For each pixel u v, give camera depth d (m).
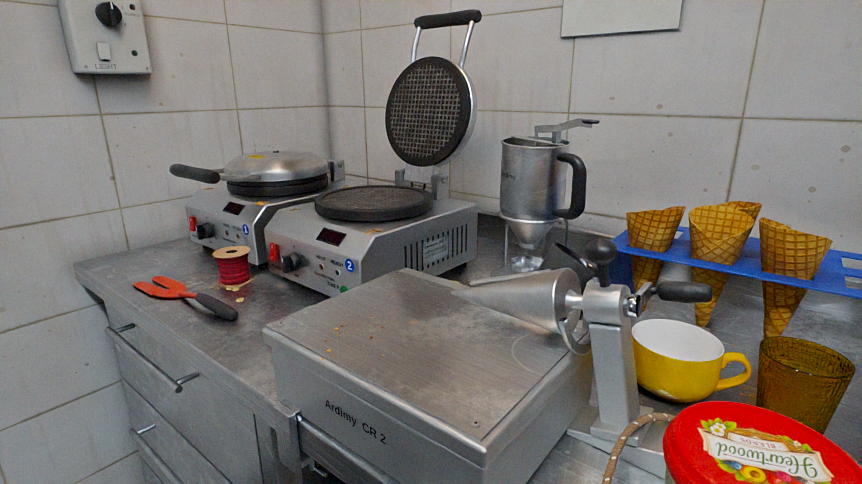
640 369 0.526
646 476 0.425
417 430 0.379
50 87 0.895
